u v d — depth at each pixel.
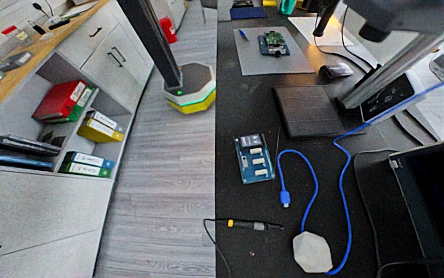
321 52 0.407
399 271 0.164
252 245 0.201
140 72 1.285
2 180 0.387
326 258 0.147
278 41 0.397
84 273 0.632
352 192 0.222
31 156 0.618
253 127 0.293
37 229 0.472
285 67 0.374
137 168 1.036
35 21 0.649
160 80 1.487
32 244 0.448
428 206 0.160
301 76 0.357
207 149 1.070
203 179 0.971
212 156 1.043
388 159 0.232
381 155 0.246
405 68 0.167
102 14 0.809
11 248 0.386
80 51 0.686
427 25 0.090
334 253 0.185
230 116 0.309
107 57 0.882
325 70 0.359
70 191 0.628
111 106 1.048
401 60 0.162
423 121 0.274
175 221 0.857
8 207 0.395
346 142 0.264
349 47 0.419
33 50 0.511
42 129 0.695
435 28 0.091
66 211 0.597
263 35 0.450
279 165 0.250
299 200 0.225
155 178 0.993
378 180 0.226
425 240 0.158
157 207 0.901
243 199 0.233
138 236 0.823
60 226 0.561
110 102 0.997
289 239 0.200
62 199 0.586
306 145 0.268
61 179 0.591
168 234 0.823
